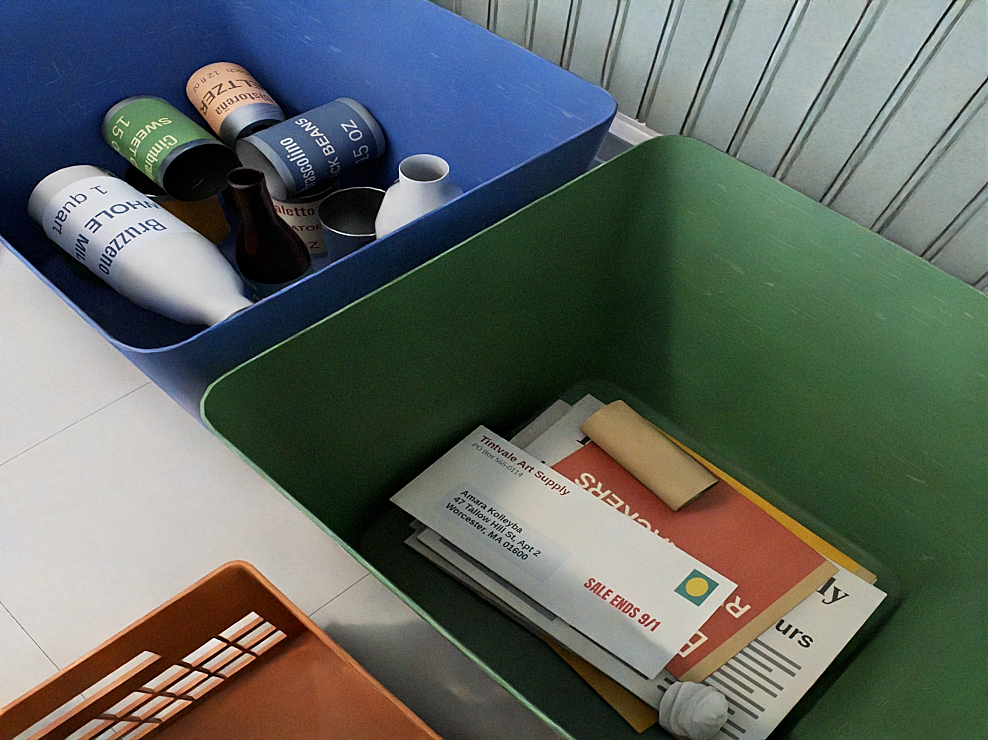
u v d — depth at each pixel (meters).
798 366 0.605
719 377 0.676
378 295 0.447
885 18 0.451
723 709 0.529
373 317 0.460
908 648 0.570
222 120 0.755
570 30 0.626
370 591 0.667
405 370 0.533
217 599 0.438
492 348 0.599
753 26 0.514
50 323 0.808
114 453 0.729
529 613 0.590
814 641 0.585
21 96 0.702
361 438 0.563
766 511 0.655
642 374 0.747
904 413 0.565
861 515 0.671
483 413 0.683
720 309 0.621
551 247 0.544
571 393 0.781
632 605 0.590
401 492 0.634
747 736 0.545
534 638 0.646
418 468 0.676
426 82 0.677
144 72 0.768
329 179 0.769
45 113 0.730
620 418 0.635
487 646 0.641
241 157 0.761
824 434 0.636
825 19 0.476
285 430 0.487
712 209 0.560
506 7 0.655
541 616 0.589
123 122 0.731
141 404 0.759
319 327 0.432
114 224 0.623
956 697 0.456
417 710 0.615
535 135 0.631
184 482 0.715
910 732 0.457
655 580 0.602
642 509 0.636
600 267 0.624
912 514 0.627
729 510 0.639
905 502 0.624
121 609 0.648
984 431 0.527
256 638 0.570
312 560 0.680
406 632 0.649
